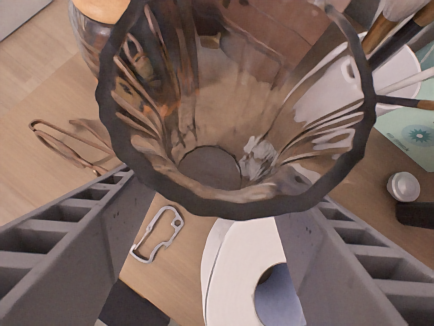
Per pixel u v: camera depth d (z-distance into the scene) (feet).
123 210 0.213
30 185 0.753
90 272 0.167
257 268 0.498
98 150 0.799
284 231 0.264
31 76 3.335
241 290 0.486
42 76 3.353
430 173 0.923
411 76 0.616
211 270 0.488
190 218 0.788
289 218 0.252
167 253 0.758
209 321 0.467
